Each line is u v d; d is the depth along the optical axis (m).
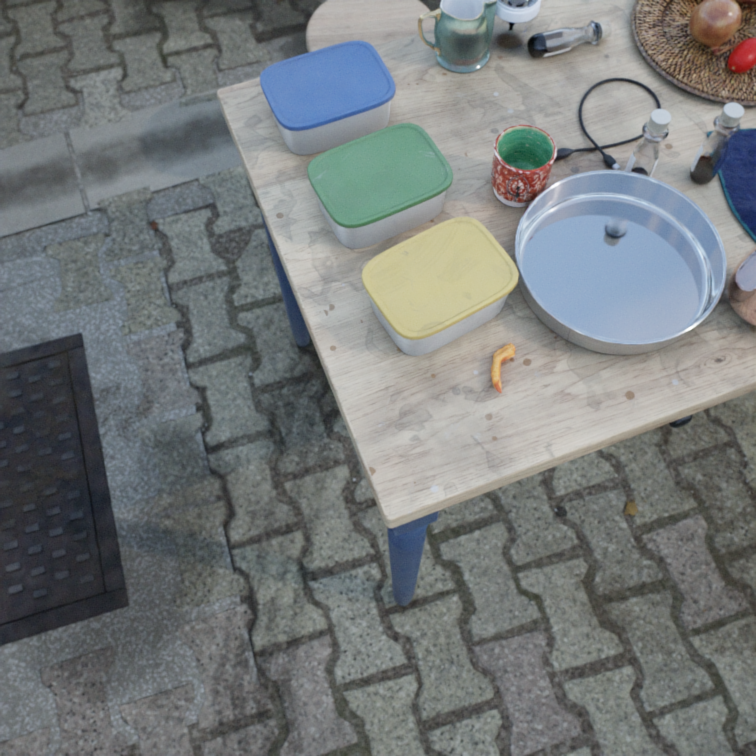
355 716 1.607
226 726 1.599
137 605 1.702
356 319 1.113
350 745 1.583
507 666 1.644
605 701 1.614
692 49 1.328
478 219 1.187
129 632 1.678
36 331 1.996
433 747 1.580
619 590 1.712
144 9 2.495
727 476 1.820
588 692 1.621
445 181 1.129
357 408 1.054
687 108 1.281
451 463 1.020
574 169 1.227
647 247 1.163
